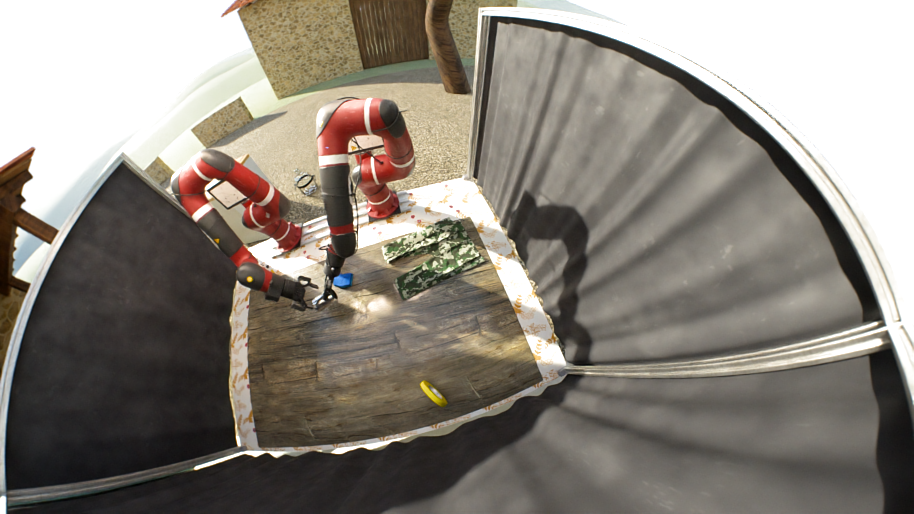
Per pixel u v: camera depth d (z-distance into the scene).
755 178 0.103
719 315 0.198
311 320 0.843
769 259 0.102
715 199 0.175
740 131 0.101
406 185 2.488
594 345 0.610
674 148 0.221
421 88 4.449
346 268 0.976
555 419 0.424
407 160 0.689
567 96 0.399
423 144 2.954
